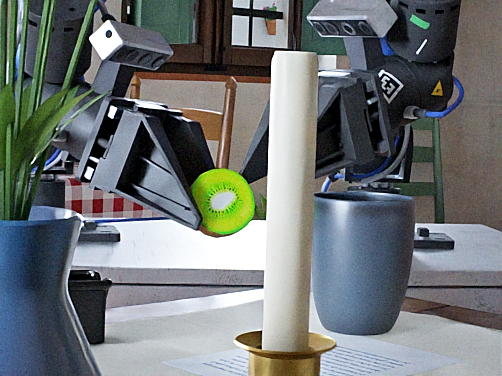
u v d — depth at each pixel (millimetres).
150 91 3330
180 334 868
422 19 957
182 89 3412
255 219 3655
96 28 3183
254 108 3618
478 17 4400
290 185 498
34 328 380
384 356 815
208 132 2773
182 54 3521
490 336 891
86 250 1224
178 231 1414
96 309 812
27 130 380
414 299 1051
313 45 3808
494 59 4492
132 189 930
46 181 1296
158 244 1293
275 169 500
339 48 3738
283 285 501
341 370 770
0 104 368
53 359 381
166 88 3370
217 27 3595
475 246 1363
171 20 3175
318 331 896
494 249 1341
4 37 385
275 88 499
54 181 1302
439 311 995
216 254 1232
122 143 909
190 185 970
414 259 1242
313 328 907
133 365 764
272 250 502
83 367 391
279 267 501
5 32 385
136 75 2963
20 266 378
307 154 499
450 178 4346
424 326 926
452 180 4356
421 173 4223
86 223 1319
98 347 812
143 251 1234
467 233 1489
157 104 987
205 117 2783
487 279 1175
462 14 4328
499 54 4513
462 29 4335
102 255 1194
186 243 1310
